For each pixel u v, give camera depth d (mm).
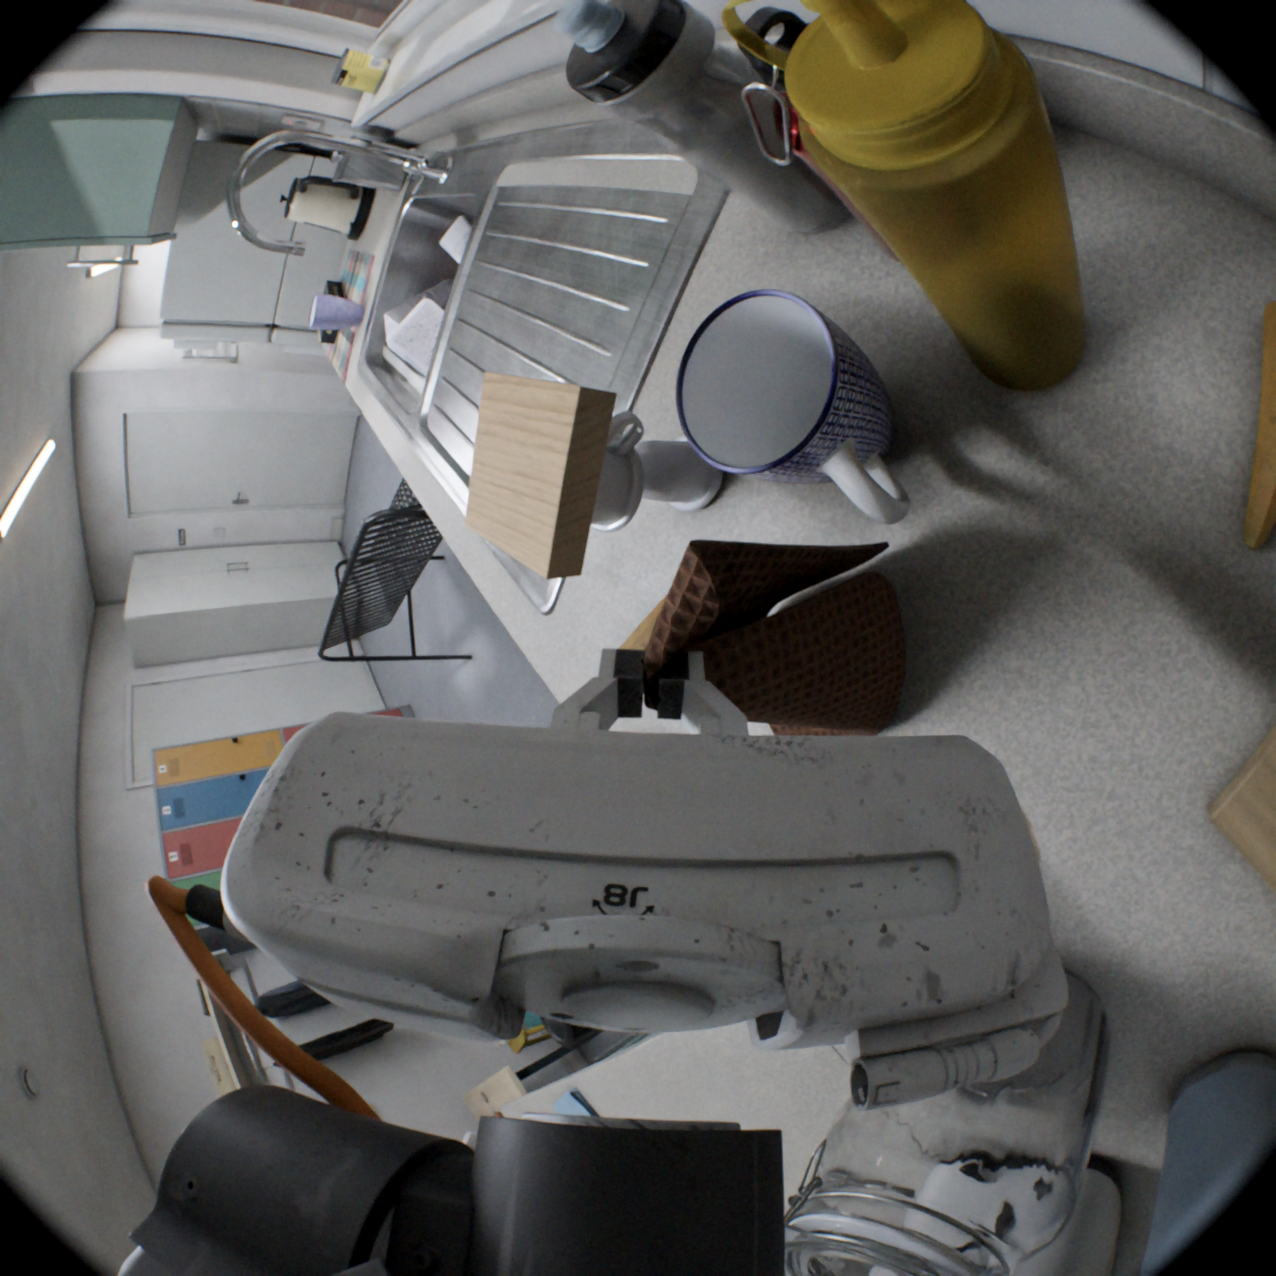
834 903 98
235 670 3574
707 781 122
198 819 2232
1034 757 232
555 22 262
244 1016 86
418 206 810
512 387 251
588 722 148
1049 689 224
